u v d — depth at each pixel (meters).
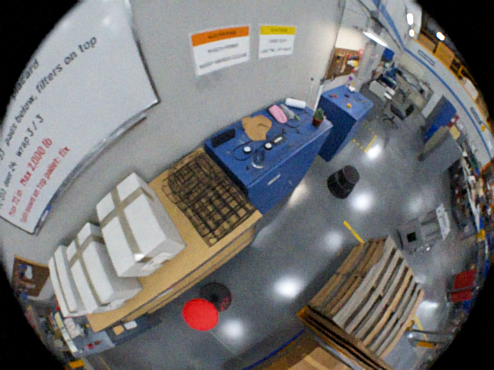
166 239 0.526
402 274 1.042
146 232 0.528
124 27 0.214
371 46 1.135
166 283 0.658
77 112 0.321
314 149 1.253
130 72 0.395
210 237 0.755
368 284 0.979
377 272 1.016
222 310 1.399
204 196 0.857
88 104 0.344
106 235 0.509
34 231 0.287
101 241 0.559
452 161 1.409
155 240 0.517
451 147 1.315
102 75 0.310
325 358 0.713
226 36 0.527
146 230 0.531
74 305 0.313
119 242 0.502
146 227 0.536
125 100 0.474
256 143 0.993
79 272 0.409
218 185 0.818
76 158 0.435
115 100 0.436
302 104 1.124
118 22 0.177
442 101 1.874
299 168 1.371
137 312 0.858
